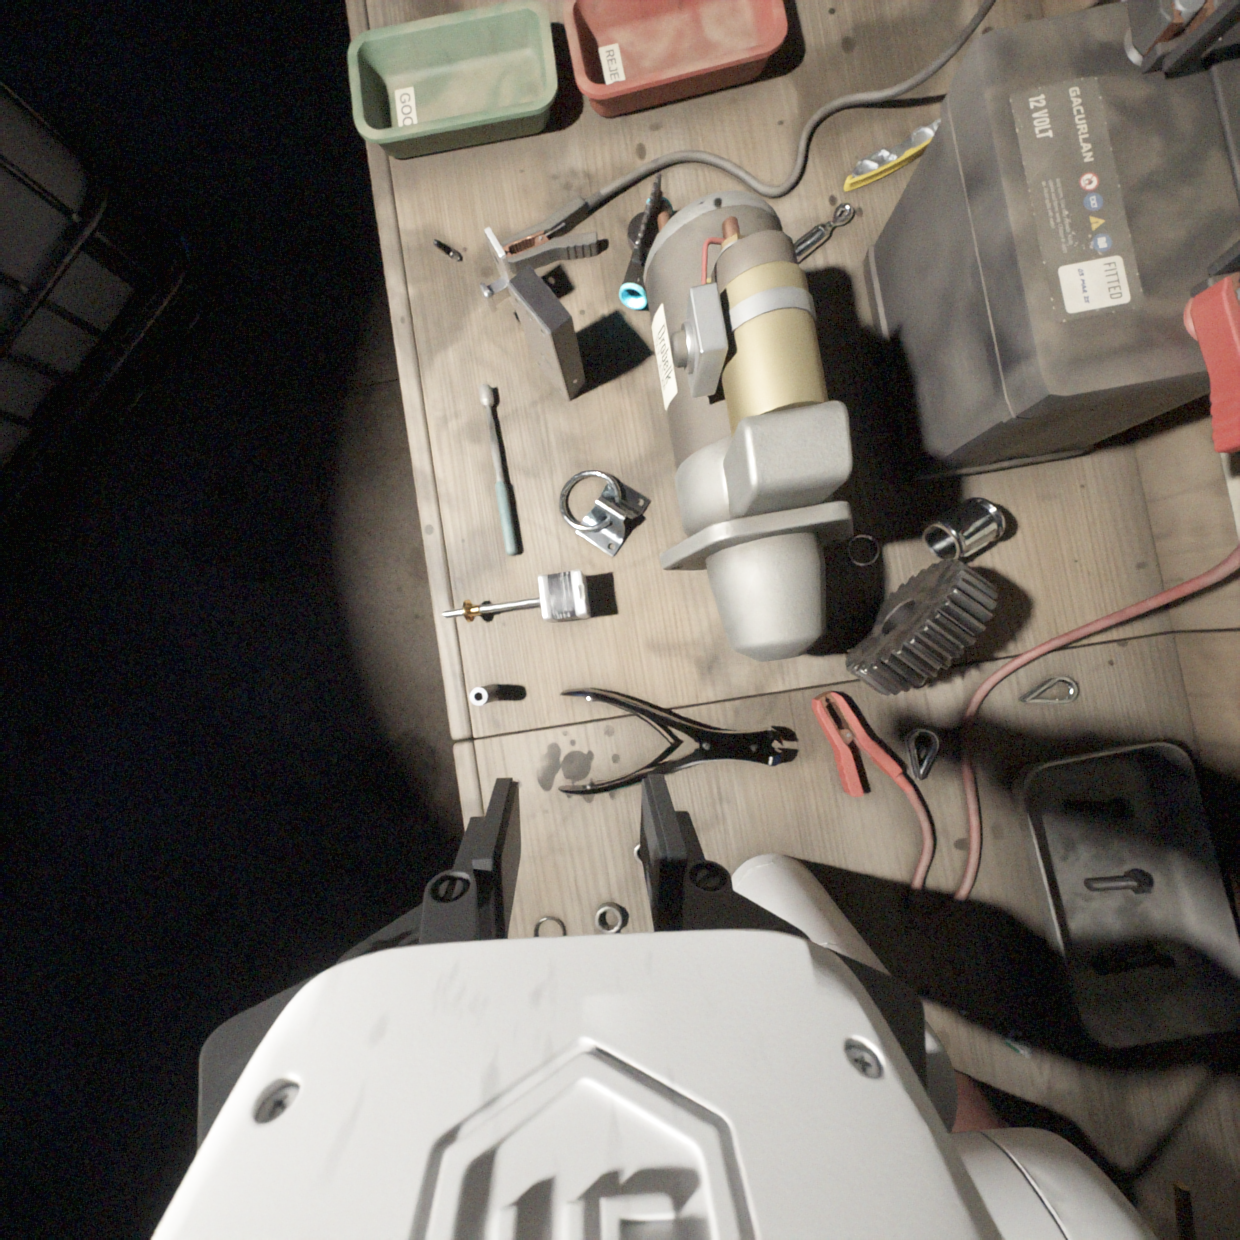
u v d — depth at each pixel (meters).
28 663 1.500
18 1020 1.462
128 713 1.474
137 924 1.450
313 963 1.413
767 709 0.459
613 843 0.464
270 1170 0.057
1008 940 0.439
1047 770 0.428
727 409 0.301
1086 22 0.295
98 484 1.506
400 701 1.424
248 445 1.480
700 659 0.465
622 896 0.462
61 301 1.243
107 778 1.471
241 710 1.453
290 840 1.430
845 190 0.470
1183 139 0.290
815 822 0.453
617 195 0.485
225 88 1.526
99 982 1.451
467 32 0.472
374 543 1.445
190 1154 1.416
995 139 0.297
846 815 0.452
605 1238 0.051
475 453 0.485
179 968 1.437
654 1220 0.053
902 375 0.433
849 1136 0.060
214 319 1.501
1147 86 0.292
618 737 0.467
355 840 1.418
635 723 0.466
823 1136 0.060
